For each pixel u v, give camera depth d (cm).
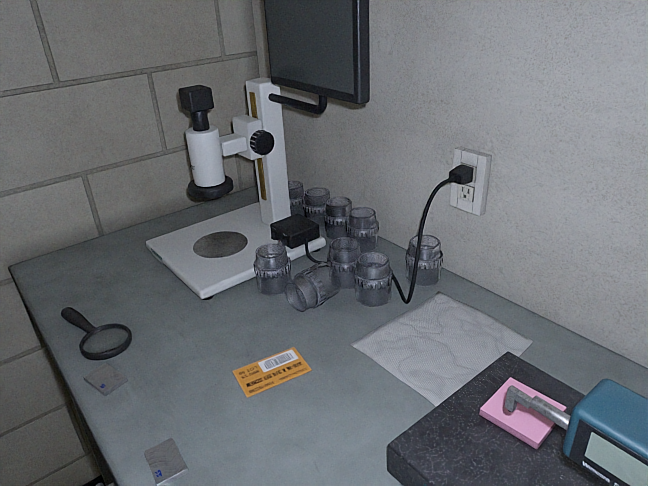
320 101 90.3
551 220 84.6
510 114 84.0
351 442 68.2
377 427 70.2
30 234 116.6
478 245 98.8
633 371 77.3
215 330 90.4
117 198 126.5
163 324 92.6
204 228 119.2
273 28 89.2
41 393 131.8
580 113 75.0
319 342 86.3
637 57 66.8
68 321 93.3
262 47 133.9
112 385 78.4
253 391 76.8
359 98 78.3
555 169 81.0
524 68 79.4
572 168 78.8
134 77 118.9
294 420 71.9
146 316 95.0
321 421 71.5
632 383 75.2
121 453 68.2
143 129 124.6
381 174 114.0
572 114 76.0
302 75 87.2
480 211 93.3
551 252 86.7
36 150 111.3
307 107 94.0
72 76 110.7
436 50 91.2
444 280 101.1
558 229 84.2
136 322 93.5
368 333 87.5
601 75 71.0
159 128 127.3
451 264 106.3
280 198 114.4
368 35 75.0
